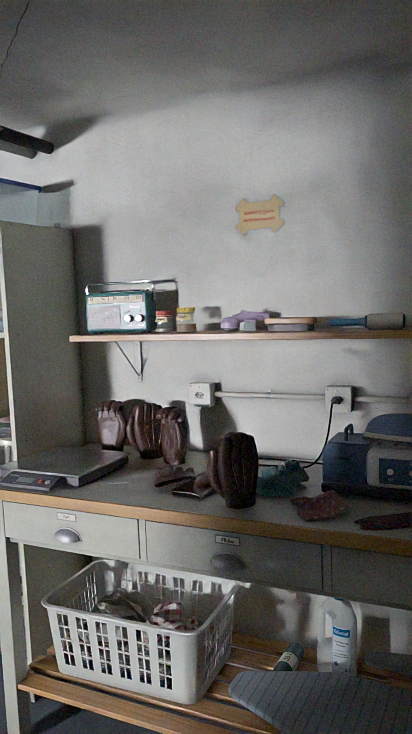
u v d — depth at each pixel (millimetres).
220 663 2016
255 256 2099
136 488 1839
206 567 1629
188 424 2286
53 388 2305
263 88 2021
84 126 2337
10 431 2231
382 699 1715
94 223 2366
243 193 2095
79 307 2441
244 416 2182
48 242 2273
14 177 2509
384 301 1929
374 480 1636
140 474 1989
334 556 1472
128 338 2105
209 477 1625
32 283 2196
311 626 2158
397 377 1938
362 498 1666
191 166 2164
